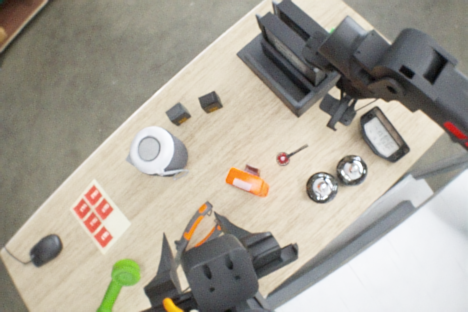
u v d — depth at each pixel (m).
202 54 0.765
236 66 0.743
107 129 1.858
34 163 1.923
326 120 0.682
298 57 0.592
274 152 0.689
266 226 0.663
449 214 0.656
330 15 0.725
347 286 0.670
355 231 1.367
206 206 0.663
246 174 0.560
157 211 0.712
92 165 0.765
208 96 0.688
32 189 1.891
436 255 0.645
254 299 0.275
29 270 0.747
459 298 0.614
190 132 0.733
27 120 2.002
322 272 1.267
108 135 1.849
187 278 0.213
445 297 0.621
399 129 0.649
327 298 0.673
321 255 1.375
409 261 0.655
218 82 0.743
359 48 0.371
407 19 1.652
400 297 0.643
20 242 0.768
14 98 2.069
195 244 0.682
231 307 0.230
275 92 0.689
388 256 0.666
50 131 1.942
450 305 0.615
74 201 0.757
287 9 0.614
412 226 0.668
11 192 1.923
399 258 0.660
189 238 0.669
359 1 1.724
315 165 0.668
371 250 0.676
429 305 0.625
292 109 0.671
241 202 0.682
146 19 1.960
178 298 0.295
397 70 0.315
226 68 0.746
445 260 0.638
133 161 0.613
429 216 0.665
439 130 0.632
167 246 0.338
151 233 0.705
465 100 0.306
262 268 0.317
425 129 0.638
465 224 0.644
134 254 0.703
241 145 0.705
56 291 0.721
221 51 0.757
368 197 0.636
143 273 0.691
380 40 0.373
